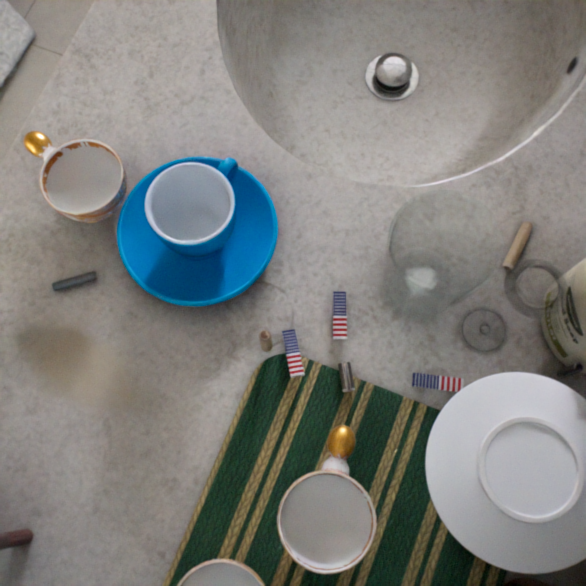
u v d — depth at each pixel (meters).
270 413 0.483
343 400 0.485
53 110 0.557
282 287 0.513
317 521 0.457
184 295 0.496
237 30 0.674
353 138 0.736
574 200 0.530
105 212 0.499
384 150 0.731
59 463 0.480
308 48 0.761
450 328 0.503
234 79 0.653
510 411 0.428
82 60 0.569
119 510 0.471
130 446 0.482
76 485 0.475
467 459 0.420
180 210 0.511
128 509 0.471
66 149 0.510
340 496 0.459
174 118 0.553
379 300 0.510
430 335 0.502
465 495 0.416
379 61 0.746
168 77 0.564
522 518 0.405
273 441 0.478
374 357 0.498
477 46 0.761
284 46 0.752
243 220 0.518
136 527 0.467
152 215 0.469
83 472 0.478
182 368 0.497
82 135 0.550
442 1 0.779
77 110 0.556
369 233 0.524
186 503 0.471
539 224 0.525
